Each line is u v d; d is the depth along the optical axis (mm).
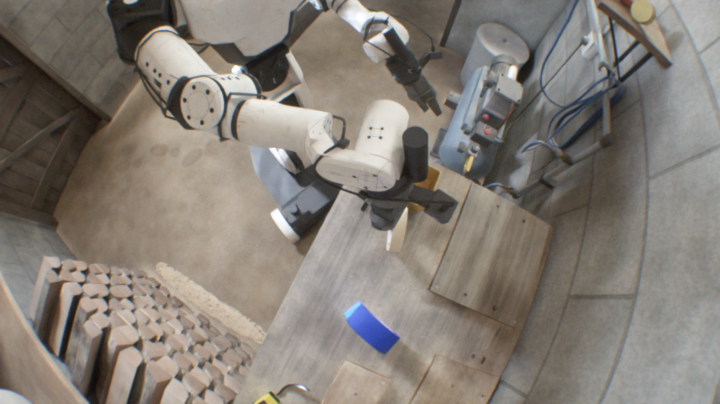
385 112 376
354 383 591
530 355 549
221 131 387
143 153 1660
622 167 477
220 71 1822
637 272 344
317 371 612
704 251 207
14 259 819
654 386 204
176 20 388
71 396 327
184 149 1667
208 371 907
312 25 1935
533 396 455
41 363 335
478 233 680
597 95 564
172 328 1073
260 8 441
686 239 250
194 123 357
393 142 366
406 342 633
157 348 821
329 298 655
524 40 1464
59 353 630
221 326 1420
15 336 340
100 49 1301
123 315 857
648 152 392
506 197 1182
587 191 601
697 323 181
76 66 1179
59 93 1219
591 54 709
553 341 497
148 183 1608
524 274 656
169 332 1021
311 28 1926
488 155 1235
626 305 341
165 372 723
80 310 680
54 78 1051
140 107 1756
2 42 620
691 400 137
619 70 543
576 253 560
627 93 496
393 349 629
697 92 252
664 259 288
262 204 1589
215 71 1823
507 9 1327
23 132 1034
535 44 1440
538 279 671
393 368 617
